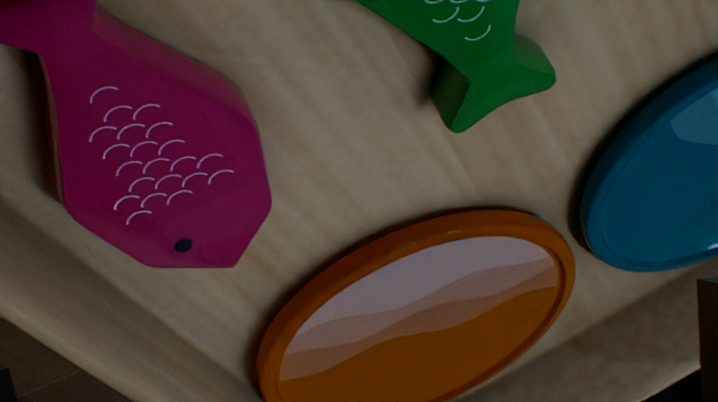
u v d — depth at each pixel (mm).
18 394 388
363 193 363
